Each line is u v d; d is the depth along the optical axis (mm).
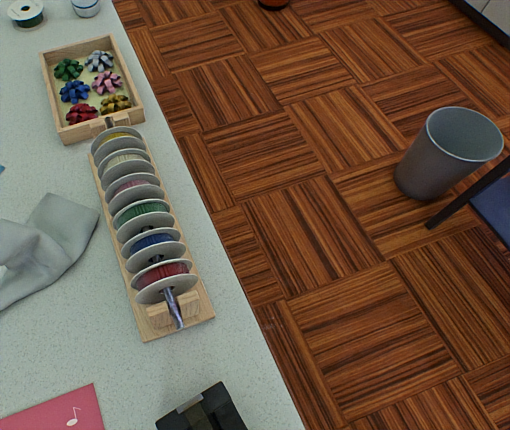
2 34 776
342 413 1184
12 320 480
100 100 659
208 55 2049
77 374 444
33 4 776
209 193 1613
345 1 2228
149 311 392
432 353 1256
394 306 1340
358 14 2161
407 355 1258
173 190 564
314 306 1355
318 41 2062
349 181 1607
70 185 579
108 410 424
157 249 427
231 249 1481
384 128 1739
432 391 1201
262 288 1398
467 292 1350
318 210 1546
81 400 426
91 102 657
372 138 1714
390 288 1372
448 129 1450
